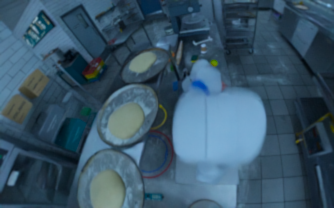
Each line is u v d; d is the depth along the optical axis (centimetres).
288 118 143.1
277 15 259.9
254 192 111.9
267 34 258.6
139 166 47.6
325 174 63.4
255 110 10.9
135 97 68.1
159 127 99.1
